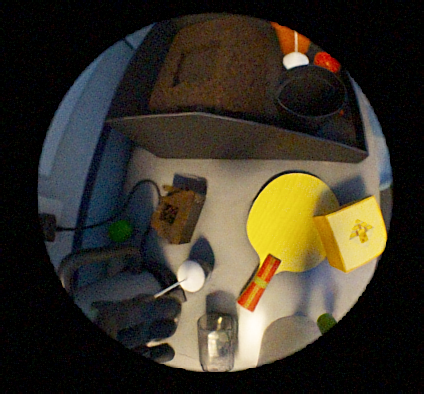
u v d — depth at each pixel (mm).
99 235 371
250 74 313
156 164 404
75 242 312
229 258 296
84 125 312
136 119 232
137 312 76
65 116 262
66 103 256
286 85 246
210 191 338
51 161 250
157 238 356
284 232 263
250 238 274
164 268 331
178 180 371
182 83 332
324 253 240
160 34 328
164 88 331
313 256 244
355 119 255
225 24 325
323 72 214
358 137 248
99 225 337
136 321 74
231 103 273
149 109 328
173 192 314
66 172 288
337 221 200
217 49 335
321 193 260
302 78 239
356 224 193
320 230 236
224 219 315
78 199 318
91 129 330
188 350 277
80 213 323
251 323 257
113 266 381
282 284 257
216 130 236
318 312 227
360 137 240
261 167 314
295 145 241
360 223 191
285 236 261
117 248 245
